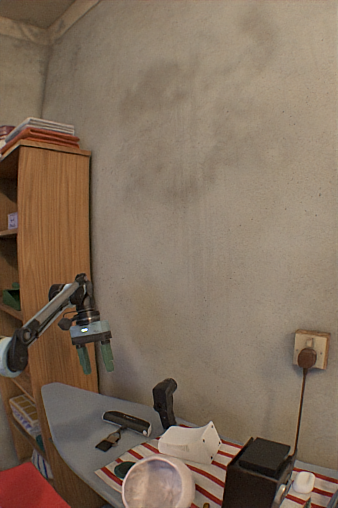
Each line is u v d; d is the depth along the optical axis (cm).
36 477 49.5
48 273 105.9
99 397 92.9
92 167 119.6
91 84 119.9
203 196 83.5
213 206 81.5
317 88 58.4
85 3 120.5
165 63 89.8
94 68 118.4
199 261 85.7
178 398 93.9
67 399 90.1
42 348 103.7
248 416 76.1
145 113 97.3
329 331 61.4
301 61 59.8
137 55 98.9
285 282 68.7
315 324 63.7
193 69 82.3
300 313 66.2
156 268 97.4
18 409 128.9
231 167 76.8
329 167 59.4
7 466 137.9
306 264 64.9
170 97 89.3
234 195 76.8
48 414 79.6
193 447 59.9
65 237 110.9
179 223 90.0
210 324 84.1
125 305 109.1
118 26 106.5
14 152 101.5
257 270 73.6
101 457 61.4
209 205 82.3
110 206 112.2
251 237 74.3
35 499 42.8
